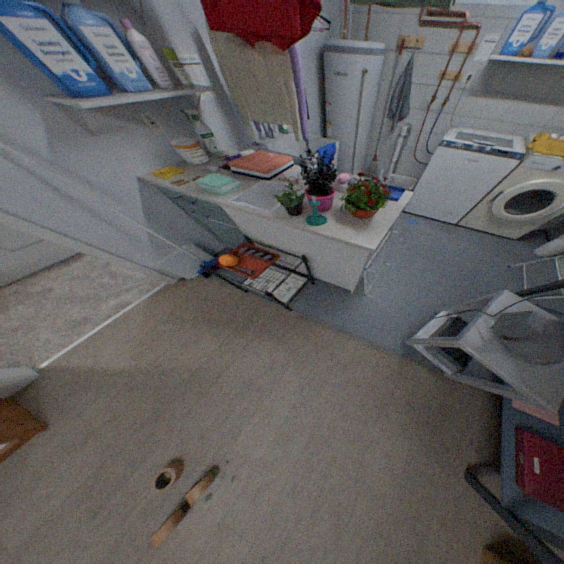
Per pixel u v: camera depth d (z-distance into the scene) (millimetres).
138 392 1057
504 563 736
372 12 1443
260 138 1500
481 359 682
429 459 941
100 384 1072
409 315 1433
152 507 808
